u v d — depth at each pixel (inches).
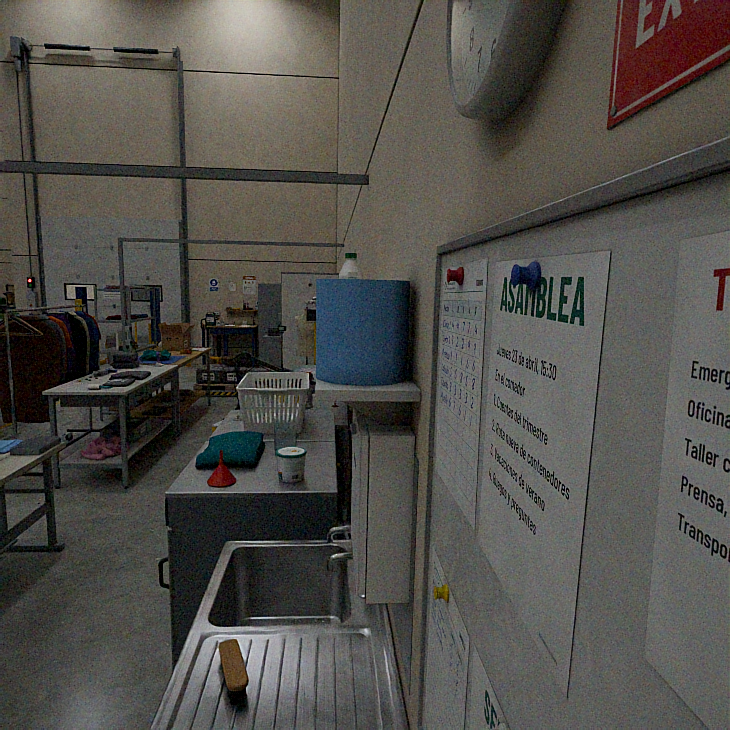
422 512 37.13
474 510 22.39
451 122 29.59
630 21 11.86
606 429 11.94
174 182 448.44
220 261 460.68
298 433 115.36
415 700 39.10
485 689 20.60
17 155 437.13
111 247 448.86
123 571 130.94
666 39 10.58
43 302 452.11
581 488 13.01
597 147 13.39
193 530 82.29
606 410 11.95
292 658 52.49
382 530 41.11
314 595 76.01
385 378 39.83
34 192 437.55
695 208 9.12
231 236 458.15
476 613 22.01
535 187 17.40
